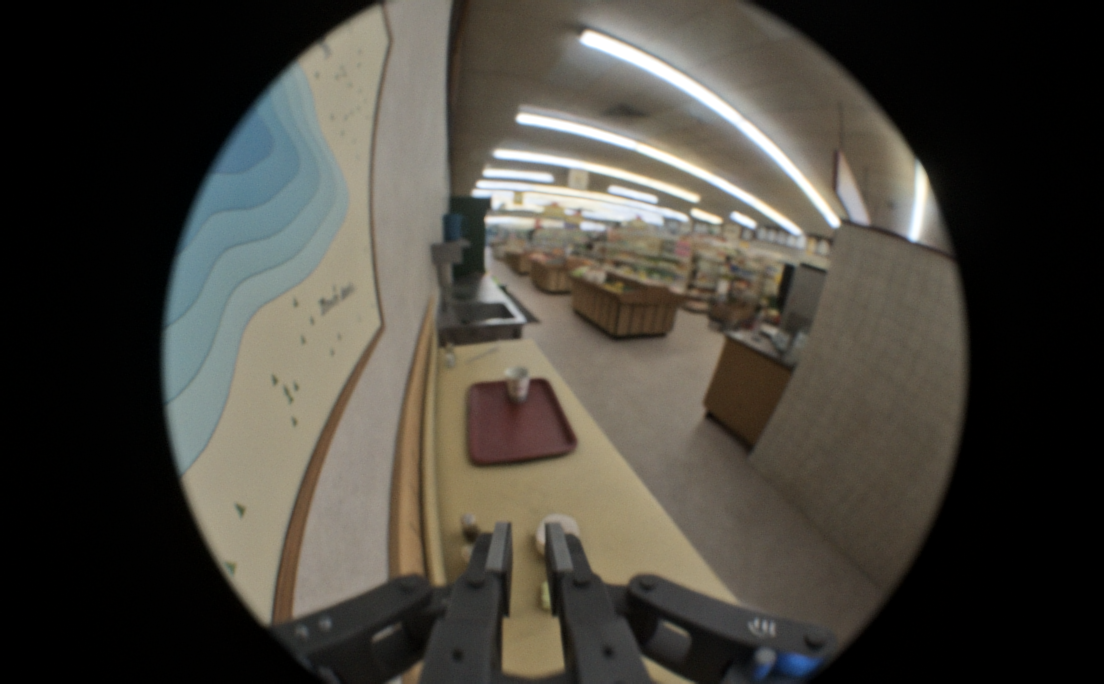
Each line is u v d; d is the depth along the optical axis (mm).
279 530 81
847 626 438
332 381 208
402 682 101
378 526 242
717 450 1986
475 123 3483
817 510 1192
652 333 4209
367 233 319
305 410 151
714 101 1920
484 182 9133
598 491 632
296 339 147
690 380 3078
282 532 82
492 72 1943
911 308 631
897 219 2178
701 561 441
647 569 437
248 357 88
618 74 1937
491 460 670
